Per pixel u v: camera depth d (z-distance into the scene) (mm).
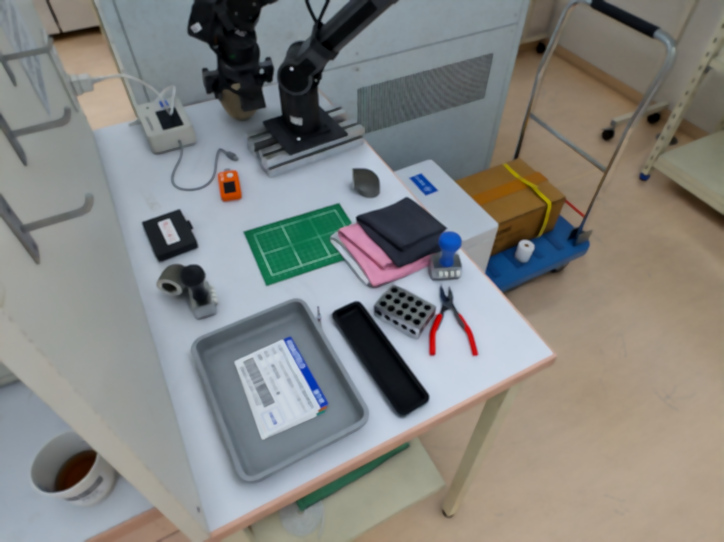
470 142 1940
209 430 629
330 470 597
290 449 611
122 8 1091
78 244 453
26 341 247
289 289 778
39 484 542
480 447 932
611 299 1776
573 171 2254
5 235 270
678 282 1829
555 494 1342
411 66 1562
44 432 647
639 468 1388
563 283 1824
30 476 534
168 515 459
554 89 2724
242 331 713
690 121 2409
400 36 1469
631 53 2556
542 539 1270
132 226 869
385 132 1698
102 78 896
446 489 1349
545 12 2880
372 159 997
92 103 2613
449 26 1527
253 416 638
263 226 866
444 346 711
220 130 1061
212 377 673
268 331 724
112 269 593
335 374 675
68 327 320
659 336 1674
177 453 541
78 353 320
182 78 1255
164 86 1247
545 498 1335
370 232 813
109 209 803
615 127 2486
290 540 1069
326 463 602
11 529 572
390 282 788
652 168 2180
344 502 1119
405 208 873
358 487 1141
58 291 330
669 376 1576
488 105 1846
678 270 1867
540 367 700
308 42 854
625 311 1742
